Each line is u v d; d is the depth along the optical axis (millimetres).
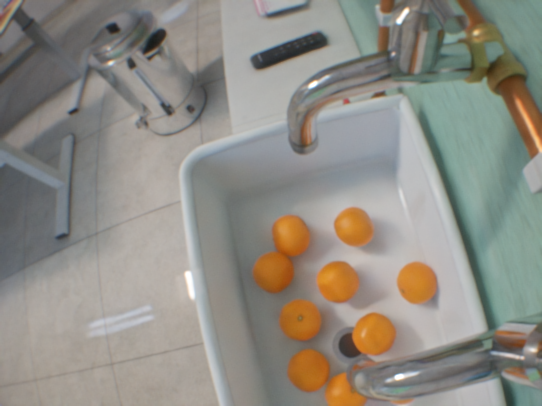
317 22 630
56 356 1138
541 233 222
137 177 1245
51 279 1188
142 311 1164
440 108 333
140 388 1122
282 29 628
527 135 150
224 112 1279
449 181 378
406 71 149
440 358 133
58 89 1359
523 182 226
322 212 499
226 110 1280
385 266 487
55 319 1162
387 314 477
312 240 493
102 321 1159
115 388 1121
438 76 157
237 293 447
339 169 508
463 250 341
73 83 1356
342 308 479
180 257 1192
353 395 412
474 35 156
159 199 1227
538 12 137
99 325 1157
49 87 1369
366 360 177
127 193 1235
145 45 813
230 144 365
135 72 849
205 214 392
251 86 605
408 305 479
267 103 597
